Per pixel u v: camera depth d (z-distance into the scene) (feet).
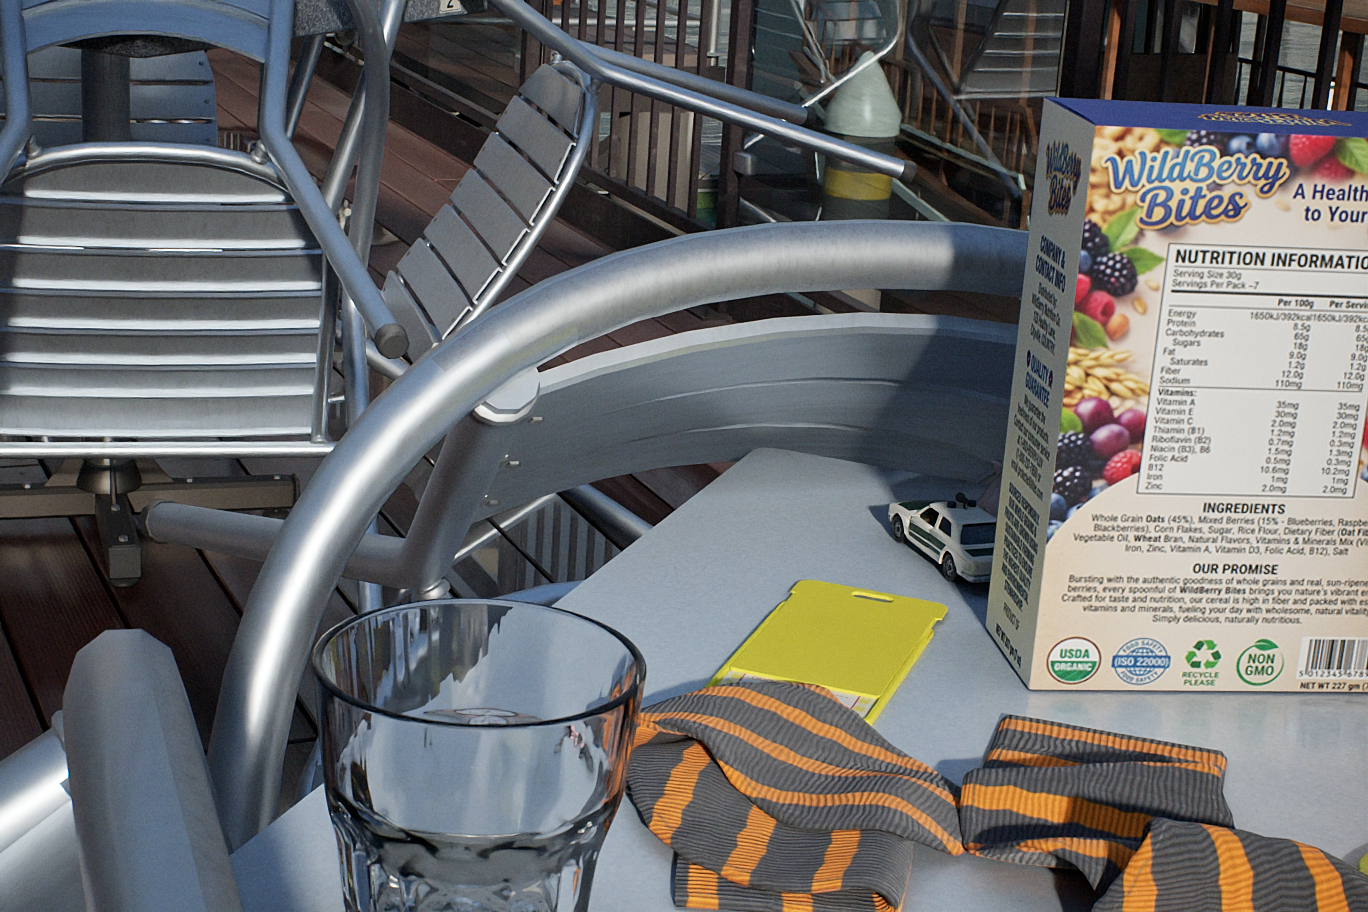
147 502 9.966
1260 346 2.557
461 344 2.818
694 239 2.921
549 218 9.503
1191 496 2.601
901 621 2.812
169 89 11.139
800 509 3.227
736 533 3.111
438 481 3.270
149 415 8.594
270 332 8.309
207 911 1.312
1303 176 2.504
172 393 8.525
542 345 2.844
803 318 3.033
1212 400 2.569
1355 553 2.651
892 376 3.235
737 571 2.968
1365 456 2.615
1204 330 2.543
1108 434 2.564
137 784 1.446
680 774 2.296
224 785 2.718
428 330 9.754
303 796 3.724
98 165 7.640
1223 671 2.673
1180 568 2.626
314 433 8.705
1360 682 2.702
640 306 2.889
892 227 3.006
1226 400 2.571
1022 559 2.682
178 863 1.357
